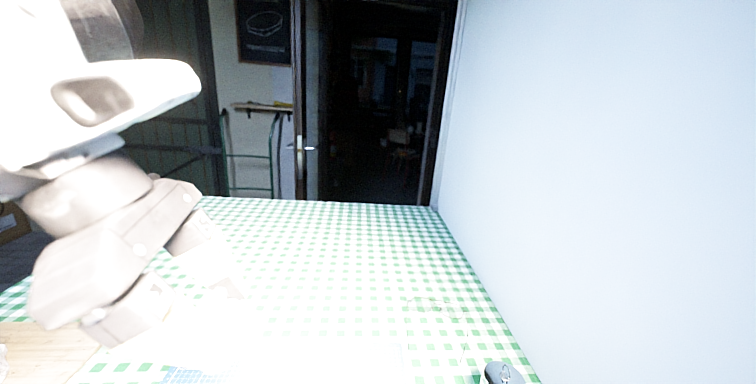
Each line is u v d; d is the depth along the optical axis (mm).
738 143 314
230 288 269
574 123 554
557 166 595
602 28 500
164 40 2291
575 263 535
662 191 390
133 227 177
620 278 444
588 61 528
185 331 191
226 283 266
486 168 918
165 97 156
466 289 880
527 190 694
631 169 435
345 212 1321
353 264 950
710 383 328
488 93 930
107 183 174
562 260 568
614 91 471
